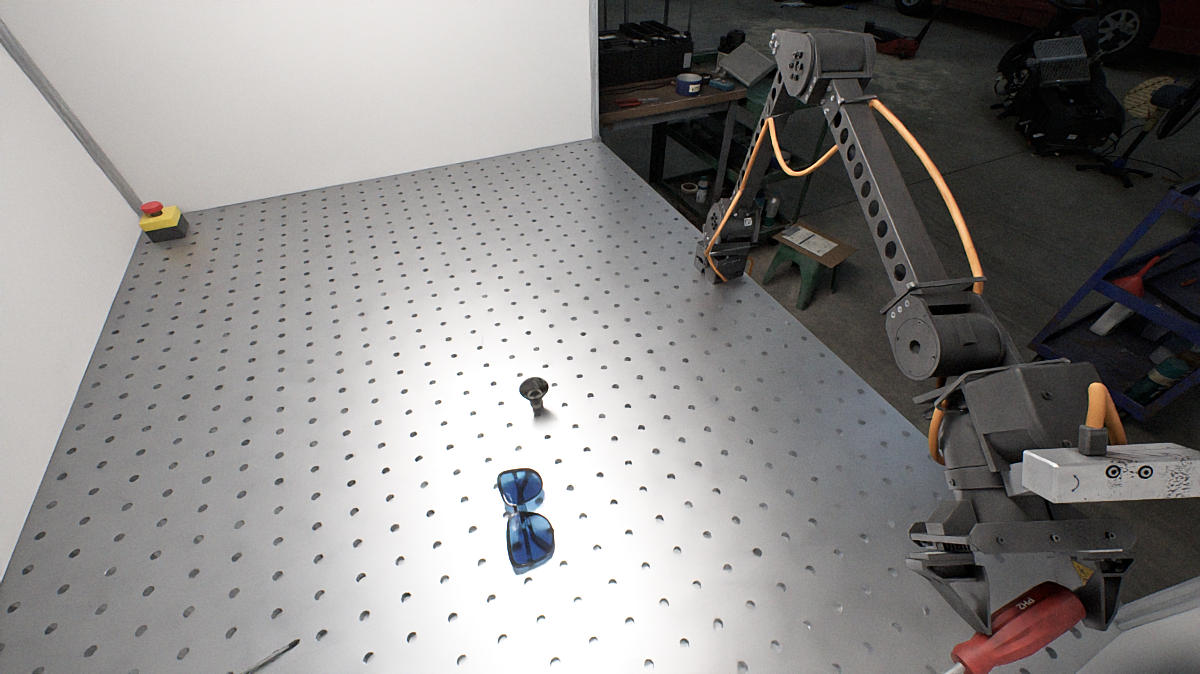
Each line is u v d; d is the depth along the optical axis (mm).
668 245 1178
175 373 870
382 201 1316
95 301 954
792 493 721
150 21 1012
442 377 869
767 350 926
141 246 1152
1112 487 277
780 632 586
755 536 669
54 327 834
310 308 999
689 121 2560
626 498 707
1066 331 2006
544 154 1538
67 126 1046
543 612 599
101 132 1090
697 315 996
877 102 539
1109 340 1970
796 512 695
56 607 597
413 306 1007
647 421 805
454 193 1352
